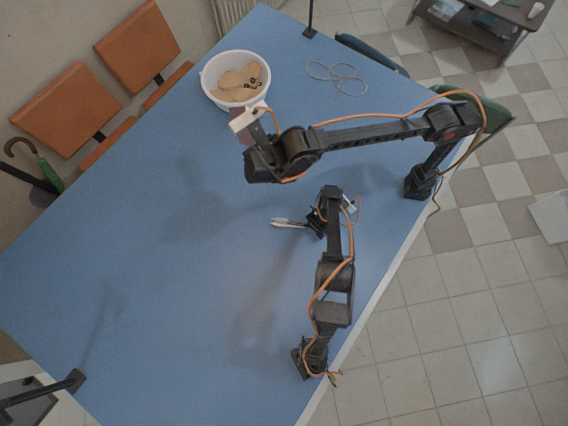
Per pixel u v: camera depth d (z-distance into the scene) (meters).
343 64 1.454
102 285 1.112
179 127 1.335
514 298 1.953
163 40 1.816
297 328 1.065
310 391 1.002
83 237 1.171
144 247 1.159
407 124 0.676
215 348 1.044
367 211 1.209
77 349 1.041
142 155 1.289
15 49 1.327
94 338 1.053
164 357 1.034
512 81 2.526
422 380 1.798
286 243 1.165
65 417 1.731
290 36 1.511
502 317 1.915
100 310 1.083
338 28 2.714
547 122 2.394
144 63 1.788
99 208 1.210
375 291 1.111
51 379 1.794
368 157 1.289
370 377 1.802
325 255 0.648
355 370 1.814
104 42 1.563
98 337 1.054
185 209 1.210
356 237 1.174
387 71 1.441
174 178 1.254
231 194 1.231
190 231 1.180
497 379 1.801
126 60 1.693
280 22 1.542
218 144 1.308
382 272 1.130
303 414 0.983
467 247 2.062
